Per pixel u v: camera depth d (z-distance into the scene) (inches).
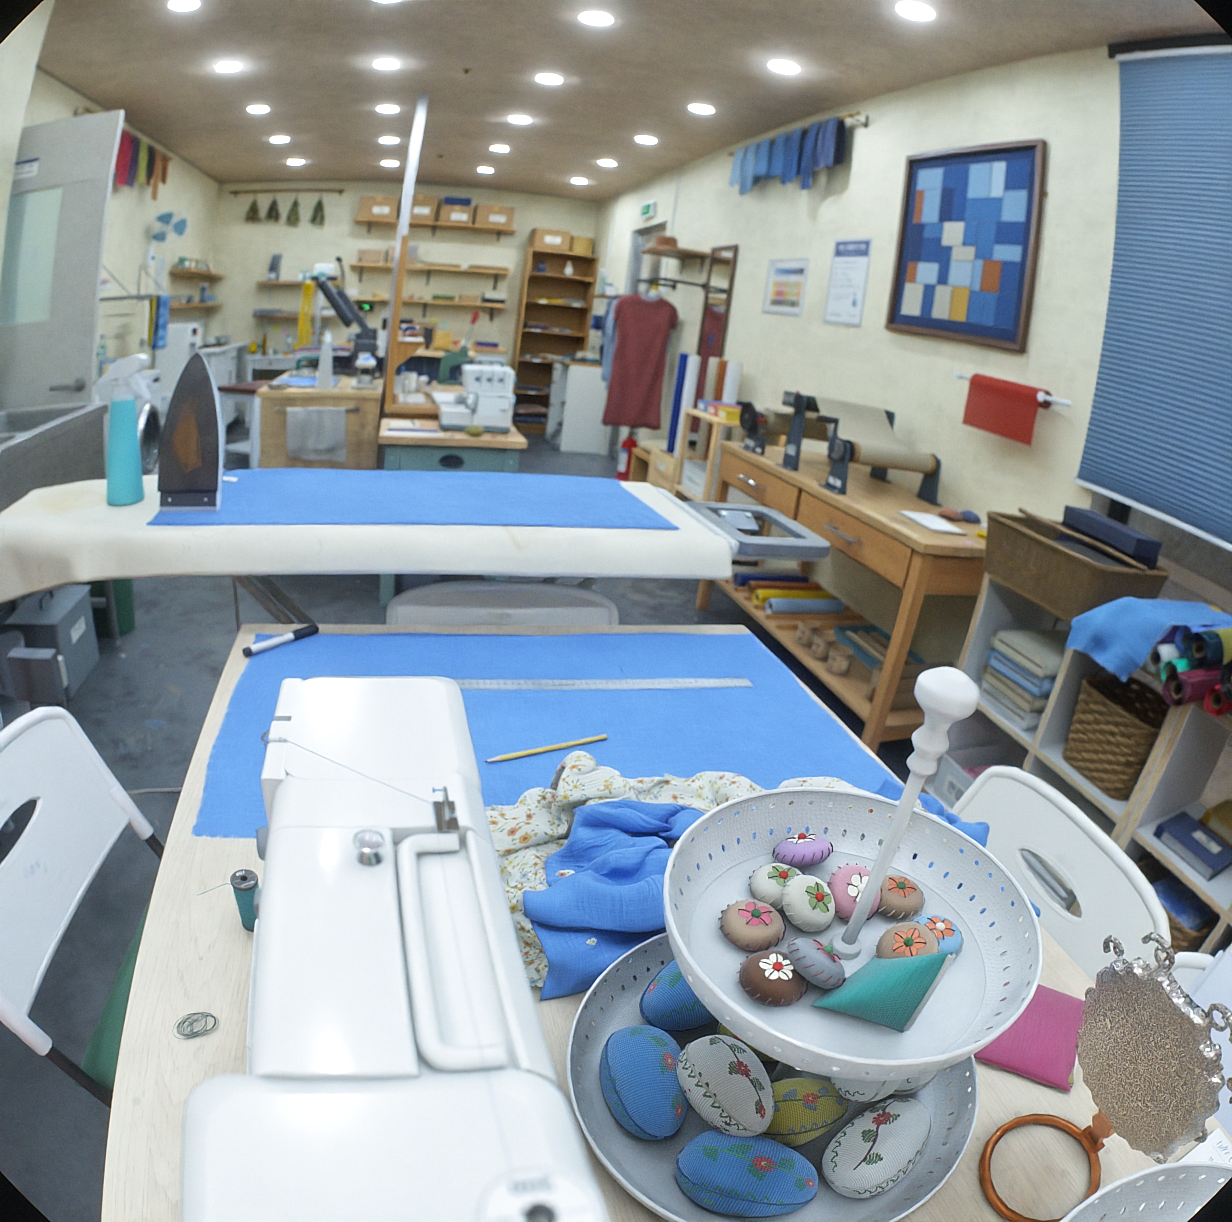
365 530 43.24
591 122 160.90
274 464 121.69
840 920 17.02
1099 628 55.69
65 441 68.33
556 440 287.89
